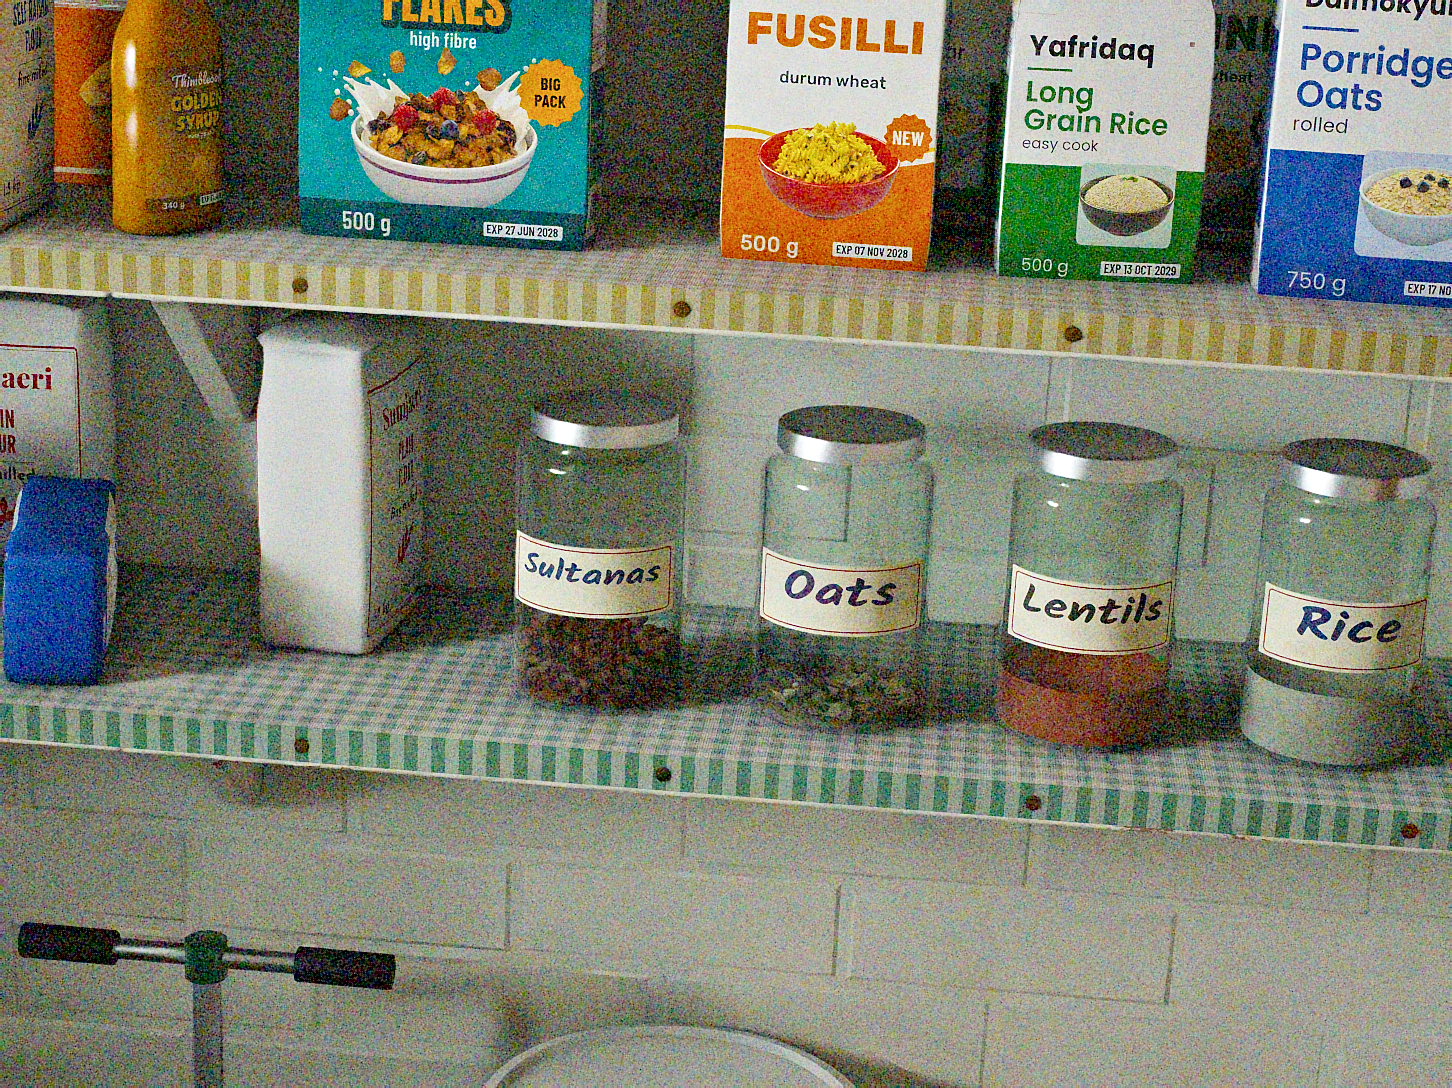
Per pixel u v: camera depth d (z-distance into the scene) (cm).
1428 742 159.7
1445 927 180.9
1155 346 143.0
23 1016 193.9
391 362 165.0
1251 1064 185.2
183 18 149.7
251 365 175.1
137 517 181.6
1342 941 181.8
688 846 184.7
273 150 173.3
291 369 161.5
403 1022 190.8
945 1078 187.7
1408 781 153.6
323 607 165.3
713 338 174.0
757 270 150.1
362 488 162.5
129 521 181.7
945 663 169.6
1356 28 144.5
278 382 161.6
